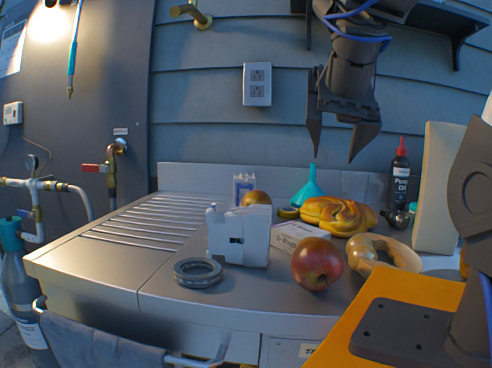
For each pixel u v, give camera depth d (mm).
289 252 422
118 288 305
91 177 851
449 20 506
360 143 371
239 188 611
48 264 331
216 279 331
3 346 933
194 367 262
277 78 734
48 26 780
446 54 629
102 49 764
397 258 360
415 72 657
